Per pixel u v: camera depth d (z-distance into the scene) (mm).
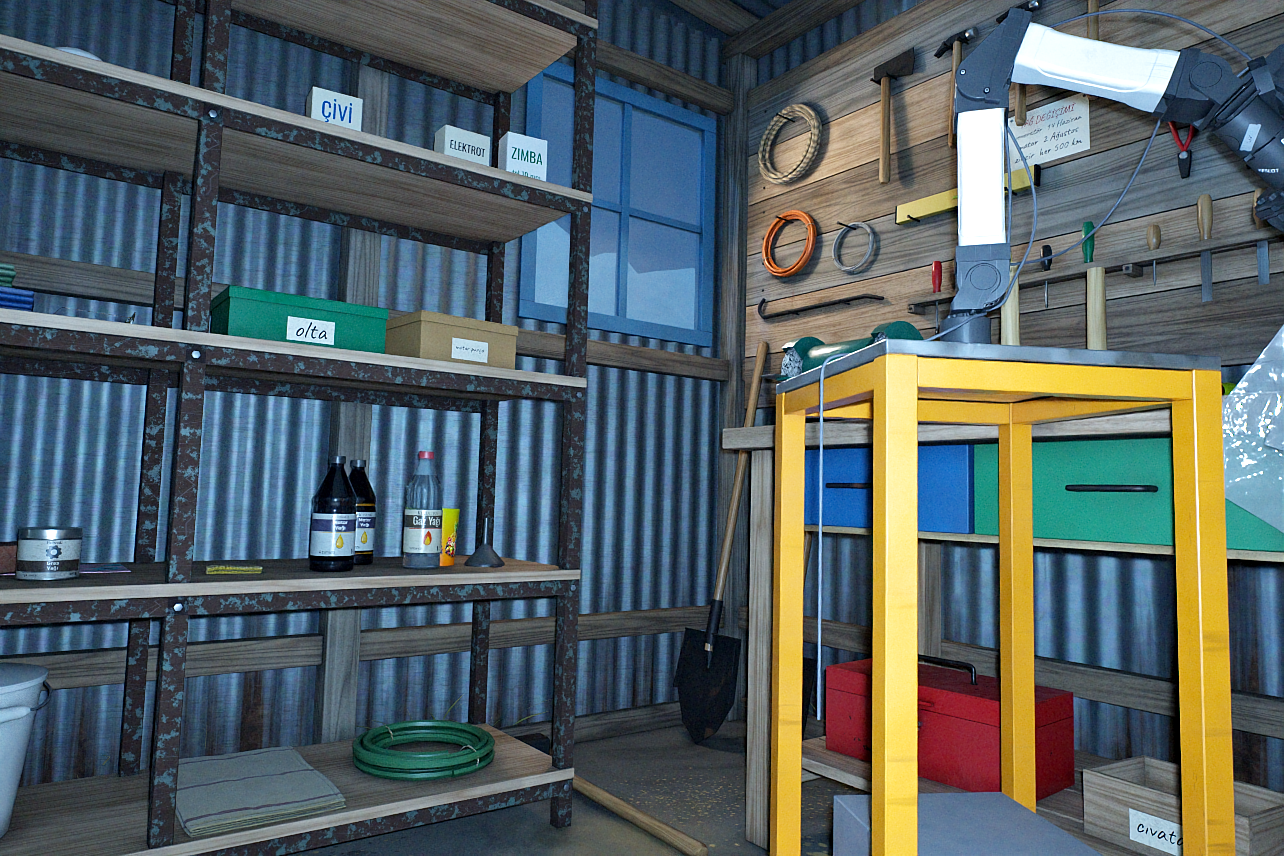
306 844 1566
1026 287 2085
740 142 2977
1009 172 1172
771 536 1845
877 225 2476
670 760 2385
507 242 2524
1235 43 1771
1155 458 1234
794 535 1245
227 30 1558
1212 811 915
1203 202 1758
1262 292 1701
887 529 890
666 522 2816
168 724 1446
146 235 1973
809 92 2730
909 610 886
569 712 1905
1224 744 923
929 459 1534
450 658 2343
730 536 2652
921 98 2385
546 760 1946
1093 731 1985
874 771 895
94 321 1409
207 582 1489
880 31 2550
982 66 1111
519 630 2411
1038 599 2104
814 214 2675
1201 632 930
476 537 2287
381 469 2261
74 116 1604
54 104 1555
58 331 1383
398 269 2329
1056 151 2061
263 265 2110
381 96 2223
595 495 2647
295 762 1827
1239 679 1767
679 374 2807
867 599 2518
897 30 2500
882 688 884
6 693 1412
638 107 2826
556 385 1929
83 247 1894
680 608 2777
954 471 1492
